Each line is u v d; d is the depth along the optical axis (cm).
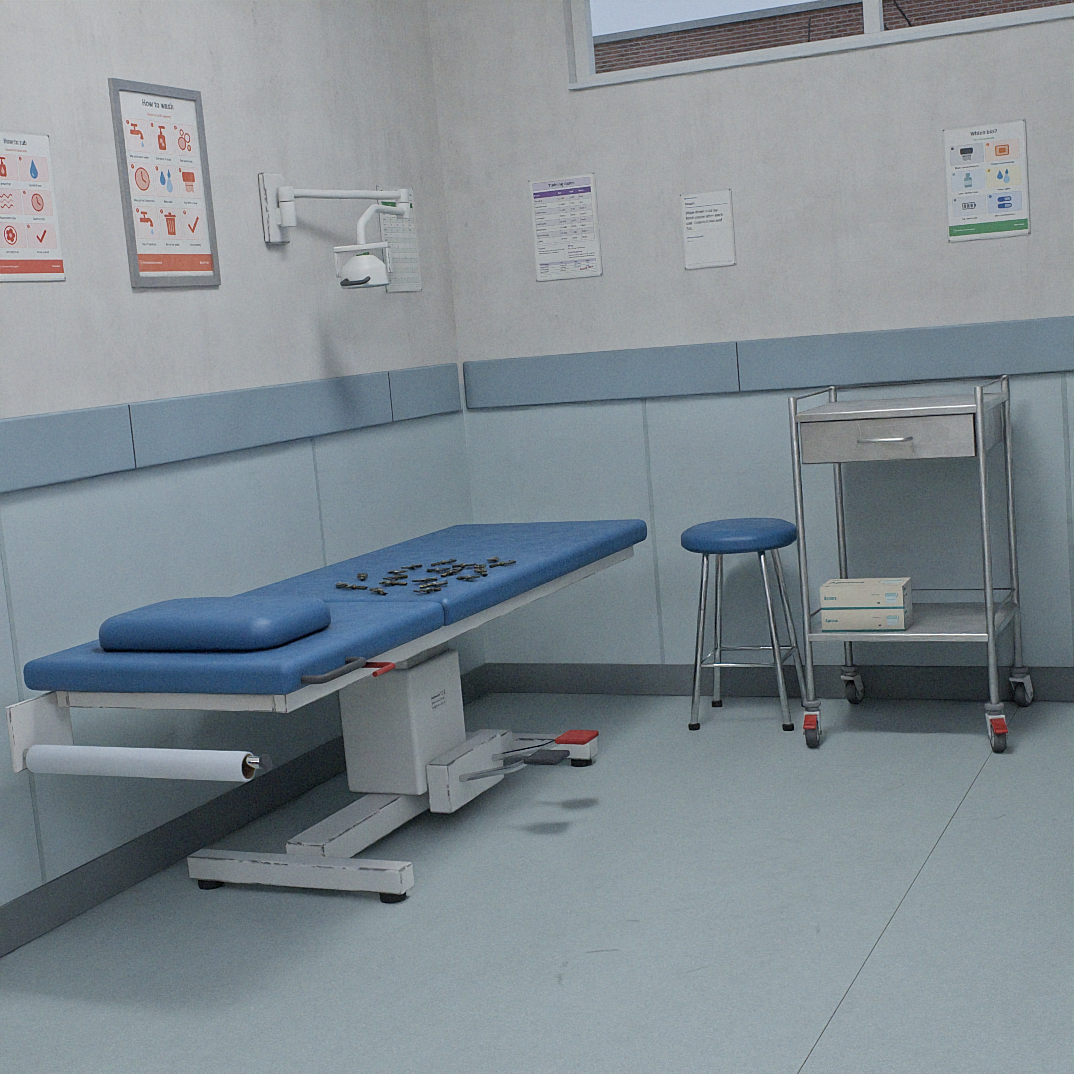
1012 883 330.9
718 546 460.3
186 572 397.3
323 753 449.5
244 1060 278.8
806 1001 283.4
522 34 504.9
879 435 427.8
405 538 495.4
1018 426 463.4
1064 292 453.3
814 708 444.2
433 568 409.3
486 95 512.6
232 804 410.7
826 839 367.4
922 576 480.5
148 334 386.3
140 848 377.8
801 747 444.7
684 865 358.1
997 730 419.0
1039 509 464.5
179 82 399.5
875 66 464.5
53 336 356.6
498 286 520.5
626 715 496.7
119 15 379.5
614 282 504.9
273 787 427.2
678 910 331.5
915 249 467.5
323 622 333.6
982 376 463.4
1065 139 447.4
